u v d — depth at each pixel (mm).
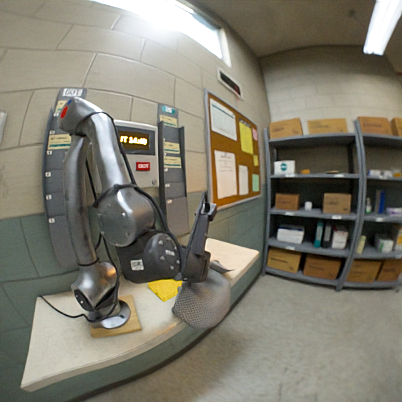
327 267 1083
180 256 202
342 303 720
